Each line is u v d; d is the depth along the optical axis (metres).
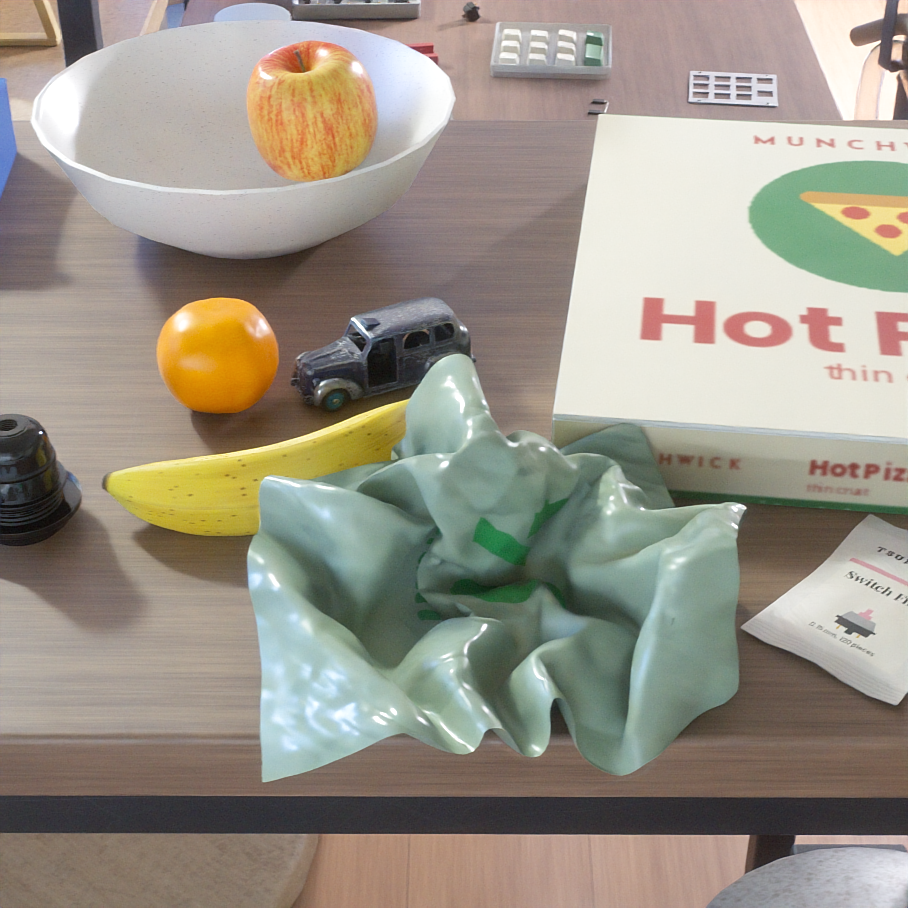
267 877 1.001
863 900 1.149
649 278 0.909
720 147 1.035
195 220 0.939
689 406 0.812
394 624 0.735
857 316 0.877
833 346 0.854
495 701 0.699
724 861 1.851
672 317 0.877
